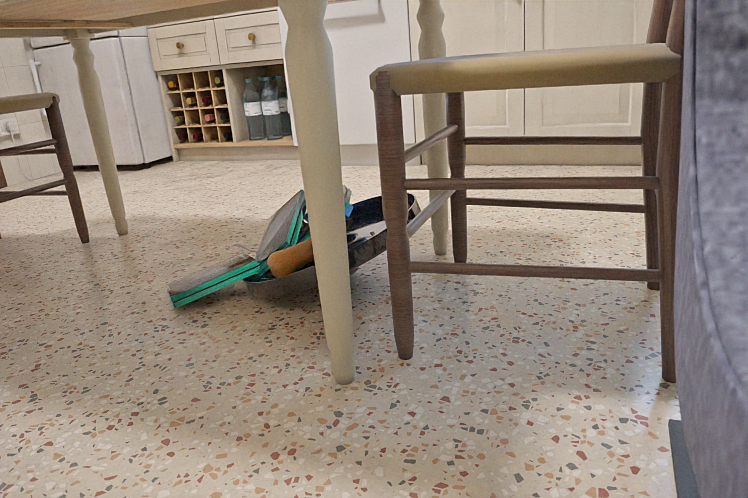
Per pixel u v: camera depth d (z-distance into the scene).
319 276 0.775
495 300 1.071
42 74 2.872
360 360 0.900
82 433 0.765
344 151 2.504
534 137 1.064
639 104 1.946
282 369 0.892
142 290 1.267
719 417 0.250
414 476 0.642
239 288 1.233
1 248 1.699
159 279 1.327
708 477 0.264
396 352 0.915
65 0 0.975
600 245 1.307
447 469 0.648
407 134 2.313
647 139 0.966
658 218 0.709
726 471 0.229
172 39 2.765
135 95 2.785
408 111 2.277
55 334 1.079
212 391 0.846
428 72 0.720
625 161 2.093
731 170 0.369
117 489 0.655
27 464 0.708
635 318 0.956
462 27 2.085
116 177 1.669
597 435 0.680
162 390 0.858
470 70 0.703
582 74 0.665
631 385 0.772
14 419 0.808
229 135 2.880
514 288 1.117
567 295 1.066
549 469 0.633
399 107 0.758
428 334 0.965
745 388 0.227
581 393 0.766
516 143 1.083
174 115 3.009
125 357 0.969
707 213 0.359
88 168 3.125
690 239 0.371
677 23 0.619
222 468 0.679
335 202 0.734
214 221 1.792
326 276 0.767
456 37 2.106
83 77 1.546
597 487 0.600
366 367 0.878
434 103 1.197
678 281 0.418
